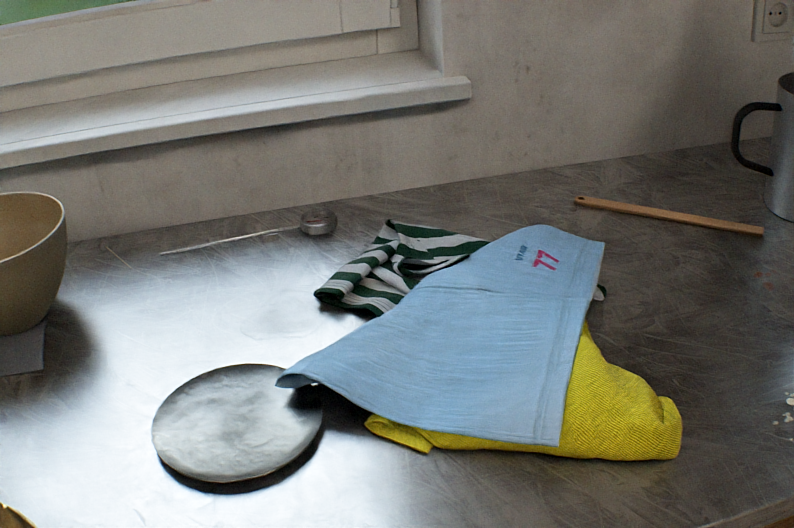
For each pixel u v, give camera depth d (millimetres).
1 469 685
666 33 1117
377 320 815
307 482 667
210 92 1088
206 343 845
